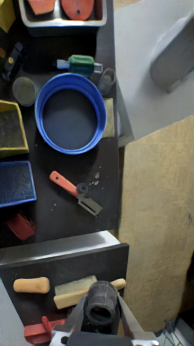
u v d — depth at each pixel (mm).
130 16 329
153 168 1238
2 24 215
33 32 225
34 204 381
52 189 373
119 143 586
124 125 487
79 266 488
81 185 360
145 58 377
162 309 2270
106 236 584
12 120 275
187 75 403
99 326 668
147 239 1557
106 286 172
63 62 248
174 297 2187
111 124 327
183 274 1969
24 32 232
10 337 456
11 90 270
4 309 464
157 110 446
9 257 511
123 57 370
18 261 476
